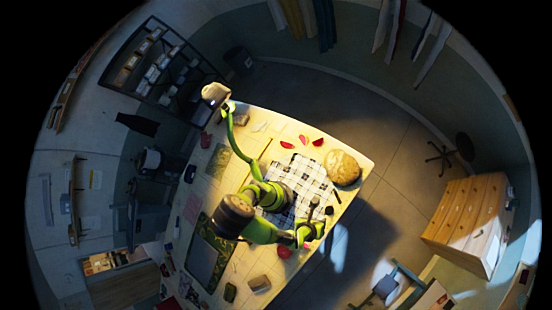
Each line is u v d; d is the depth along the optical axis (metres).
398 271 1.303
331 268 1.547
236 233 0.217
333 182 0.649
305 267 1.637
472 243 0.443
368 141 1.279
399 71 0.628
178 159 1.501
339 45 0.730
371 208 1.358
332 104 1.332
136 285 1.932
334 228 1.499
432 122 0.861
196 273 0.964
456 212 0.715
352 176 0.570
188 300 1.101
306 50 1.004
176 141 1.801
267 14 0.492
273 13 0.363
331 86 1.290
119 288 1.538
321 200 0.675
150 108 1.051
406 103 0.951
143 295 1.905
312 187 0.681
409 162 1.155
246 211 0.213
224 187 0.832
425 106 0.766
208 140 0.821
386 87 0.952
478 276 0.407
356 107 1.253
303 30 0.592
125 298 1.513
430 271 1.074
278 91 1.496
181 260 1.055
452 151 0.722
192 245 0.937
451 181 0.879
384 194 1.298
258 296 0.842
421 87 0.601
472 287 0.427
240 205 0.214
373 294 1.338
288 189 0.670
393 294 1.331
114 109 0.596
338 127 1.358
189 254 0.981
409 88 0.733
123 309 1.329
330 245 1.529
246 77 1.601
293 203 0.717
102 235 1.198
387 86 0.928
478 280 0.390
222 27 0.715
